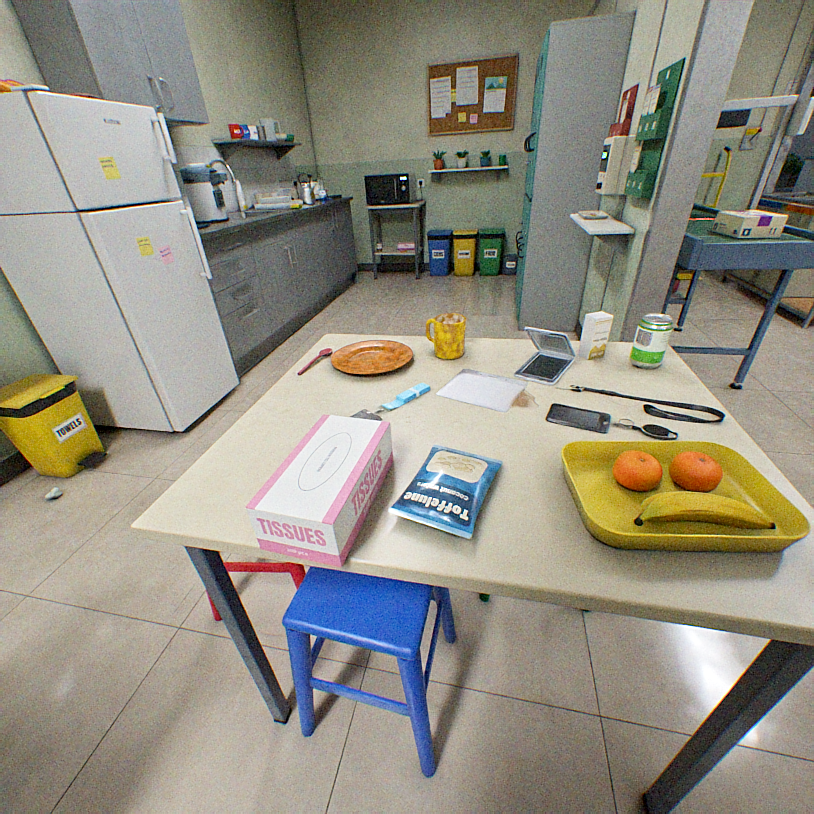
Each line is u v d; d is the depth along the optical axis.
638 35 2.050
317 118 4.450
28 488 1.818
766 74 3.547
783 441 1.820
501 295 3.997
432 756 0.864
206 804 0.870
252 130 3.197
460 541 0.525
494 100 4.020
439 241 4.590
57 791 0.902
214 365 2.282
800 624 0.412
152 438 2.117
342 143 4.528
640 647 1.098
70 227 1.577
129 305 1.726
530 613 1.196
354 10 3.902
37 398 1.678
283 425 0.789
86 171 1.508
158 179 1.825
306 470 0.542
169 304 1.936
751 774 0.865
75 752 0.962
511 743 0.933
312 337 3.273
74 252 1.634
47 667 1.136
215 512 0.595
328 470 0.539
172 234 1.925
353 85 4.222
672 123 1.551
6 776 0.930
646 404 0.765
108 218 1.605
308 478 0.528
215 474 0.670
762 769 0.871
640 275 1.773
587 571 0.478
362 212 4.875
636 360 0.908
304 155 4.415
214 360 2.279
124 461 1.955
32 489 1.811
